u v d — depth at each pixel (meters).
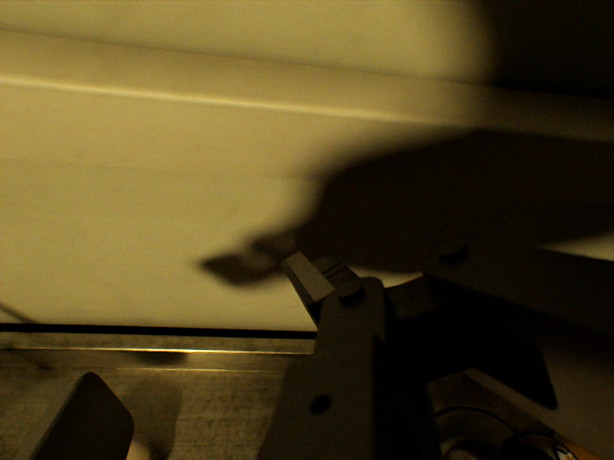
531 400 0.058
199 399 0.299
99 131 0.085
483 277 0.056
